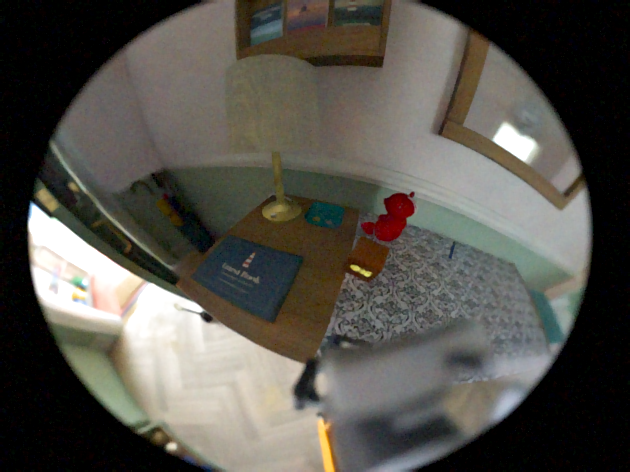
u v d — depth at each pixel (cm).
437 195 29.0
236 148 19.4
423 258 30.5
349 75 16.8
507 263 26.8
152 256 71.4
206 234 107.1
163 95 24.4
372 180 35.8
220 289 21.5
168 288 40.9
